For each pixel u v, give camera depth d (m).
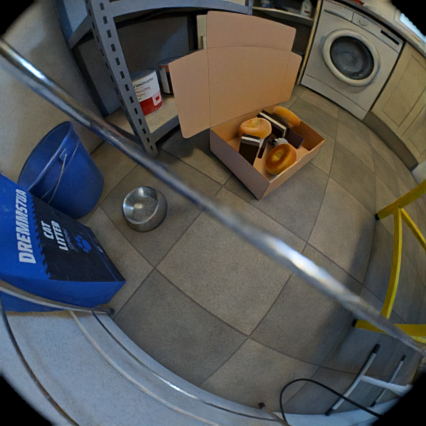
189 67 0.236
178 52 0.548
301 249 0.374
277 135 0.497
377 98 0.463
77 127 0.425
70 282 0.159
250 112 0.472
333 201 0.433
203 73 0.266
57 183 0.260
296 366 0.224
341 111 0.743
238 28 0.185
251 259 0.370
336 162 0.510
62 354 0.086
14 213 0.104
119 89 0.249
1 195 0.082
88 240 0.322
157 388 0.152
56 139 0.322
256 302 0.323
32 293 0.076
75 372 0.073
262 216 0.417
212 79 0.292
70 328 0.158
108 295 0.290
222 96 0.353
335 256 0.357
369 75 0.378
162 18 0.314
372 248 0.350
